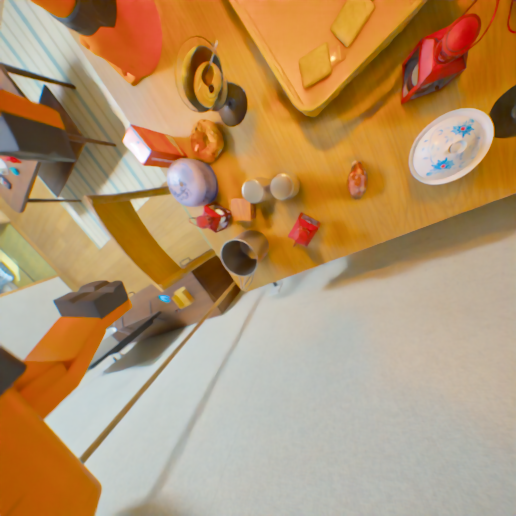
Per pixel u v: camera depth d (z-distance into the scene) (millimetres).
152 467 457
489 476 214
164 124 443
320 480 284
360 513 238
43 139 54
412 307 471
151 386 819
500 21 246
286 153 391
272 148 395
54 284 2281
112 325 1643
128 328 1242
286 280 1090
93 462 584
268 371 535
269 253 511
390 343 417
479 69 268
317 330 579
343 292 684
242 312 1014
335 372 425
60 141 58
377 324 481
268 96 357
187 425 516
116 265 1938
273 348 613
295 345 571
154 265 664
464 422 260
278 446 354
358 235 419
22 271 2735
